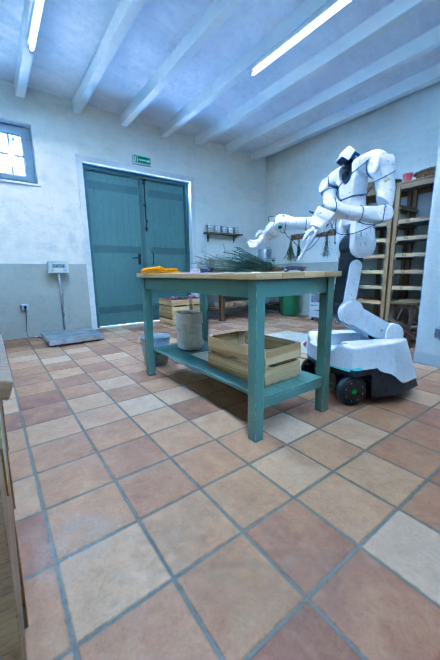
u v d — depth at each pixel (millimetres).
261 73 3510
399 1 2601
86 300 4445
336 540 966
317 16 2543
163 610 778
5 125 3759
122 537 988
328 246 5178
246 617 760
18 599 346
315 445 1479
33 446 1515
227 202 5660
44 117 3870
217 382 2327
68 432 1636
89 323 4514
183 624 748
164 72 3314
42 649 708
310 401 1973
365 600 797
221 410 1859
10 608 288
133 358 3008
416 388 2164
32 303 4058
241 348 1733
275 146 5335
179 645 708
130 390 2196
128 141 4491
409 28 2930
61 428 1679
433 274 2553
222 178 5525
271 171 5975
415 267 4176
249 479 1246
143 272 2226
